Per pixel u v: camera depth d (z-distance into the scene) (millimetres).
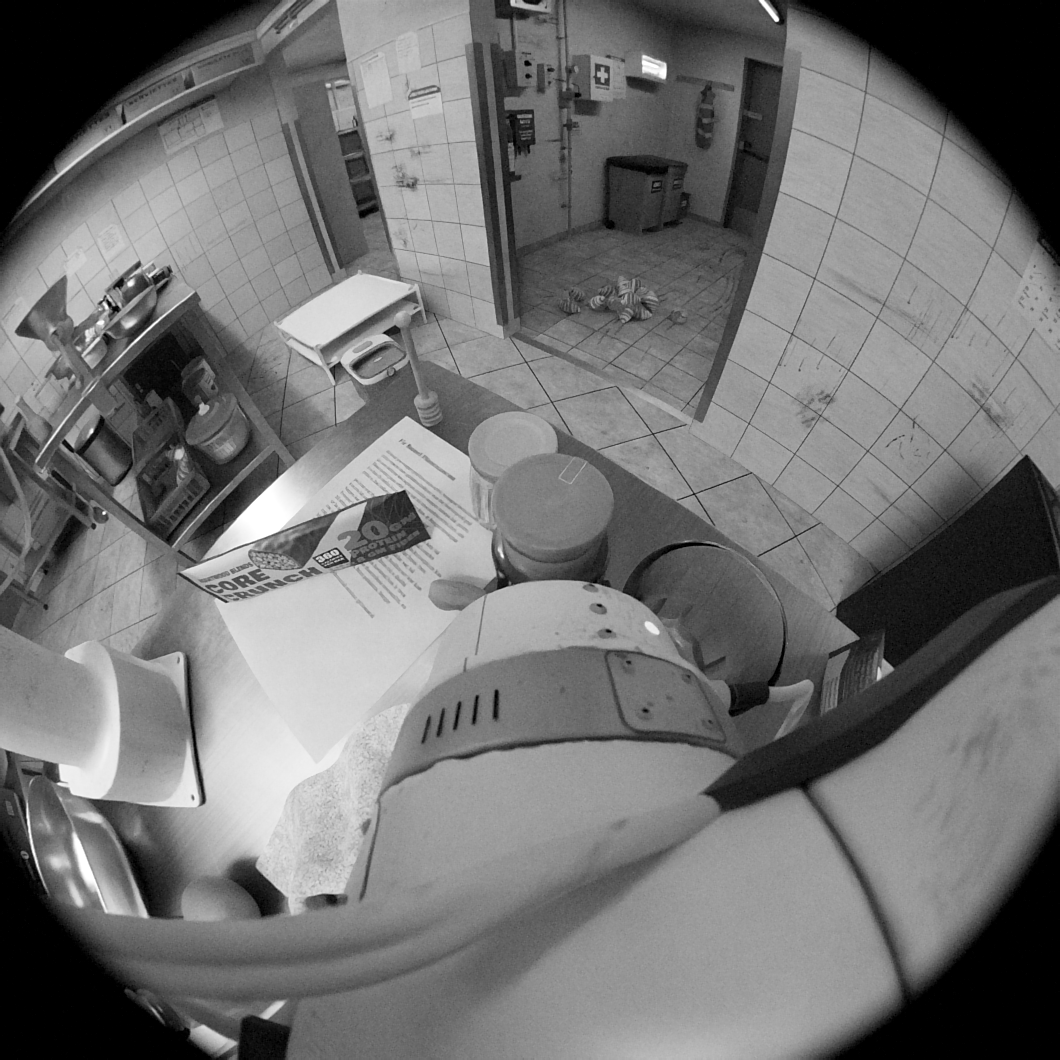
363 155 2975
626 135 1997
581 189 2208
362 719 218
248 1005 77
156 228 1049
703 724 52
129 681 163
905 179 273
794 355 900
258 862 160
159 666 221
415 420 333
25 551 94
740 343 1012
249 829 176
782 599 239
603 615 99
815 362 861
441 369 366
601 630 90
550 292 2028
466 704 58
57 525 1198
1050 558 210
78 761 102
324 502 297
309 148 1571
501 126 892
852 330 700
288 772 199
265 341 2086
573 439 312
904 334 577
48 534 1149
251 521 294
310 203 1778
